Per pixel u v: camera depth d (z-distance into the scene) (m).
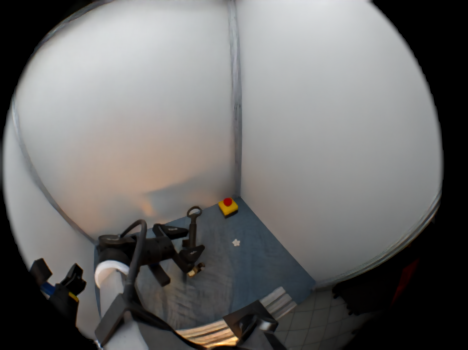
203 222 0.540
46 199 0.134
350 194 0.158
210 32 0.238
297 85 0.201
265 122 0.333
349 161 0.153
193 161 0.447
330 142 0.182
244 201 0.628
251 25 0.199
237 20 0.220
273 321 0.100
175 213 0.531
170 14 0.156
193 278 0.328
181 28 0.200
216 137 0.443
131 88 0.238
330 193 0.205
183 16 0.175
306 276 0.276
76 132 0.192
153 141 0.344
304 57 0.152
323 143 0.198
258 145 0.397
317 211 0.245
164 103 0.306
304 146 0.244
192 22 0.198
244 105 0.389
